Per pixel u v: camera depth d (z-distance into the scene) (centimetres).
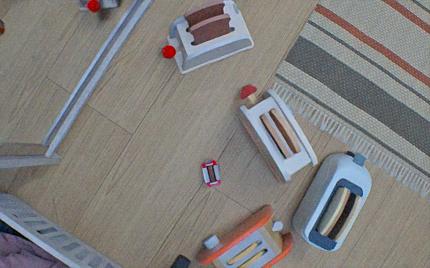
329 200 86.0
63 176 101.9
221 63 102.5
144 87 102.5
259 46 102.6
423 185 101.1
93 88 94.6
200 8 85.1
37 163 88.2
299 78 101.7
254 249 89.5
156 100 102.3
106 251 101.3
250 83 102.3
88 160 102.0
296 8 102.8
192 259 101.0
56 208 101.7
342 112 101.3
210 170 97.2
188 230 101.3
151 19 103.0
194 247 101.1
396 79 101.5
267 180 101.5
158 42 102.8
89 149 102.1
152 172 101.8
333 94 101.5
